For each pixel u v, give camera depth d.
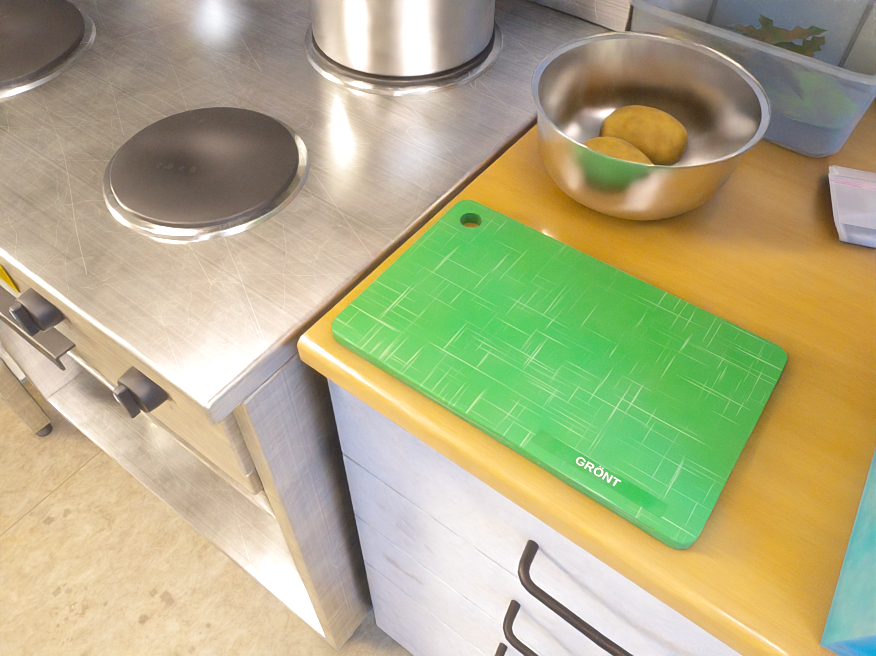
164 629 1.272
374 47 0.750
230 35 0.856
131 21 0.875
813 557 0.444
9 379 1.368
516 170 0.680
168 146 0.700
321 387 0.655
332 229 0.645
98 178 0.688
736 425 0.490
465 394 0.505
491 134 0.735
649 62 0.673
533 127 0.723
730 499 0.468
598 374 0.516
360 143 0.725
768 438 0.497
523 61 0.823
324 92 0.781
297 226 0.647
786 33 0.699
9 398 1.389
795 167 0.686
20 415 1.432
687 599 0.431
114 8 0.895
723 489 0.473
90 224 0.647
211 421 0.540
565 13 0.891
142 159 0.687
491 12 0.791
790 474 0.480
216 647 1.254
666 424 0.490
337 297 0.601
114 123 0.744
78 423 1.372
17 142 0.722
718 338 0.538
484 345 0.532
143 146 0.700
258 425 0.596
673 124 0.644
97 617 1.285
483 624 0.796
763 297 0.580
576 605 0.594
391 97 0.776
